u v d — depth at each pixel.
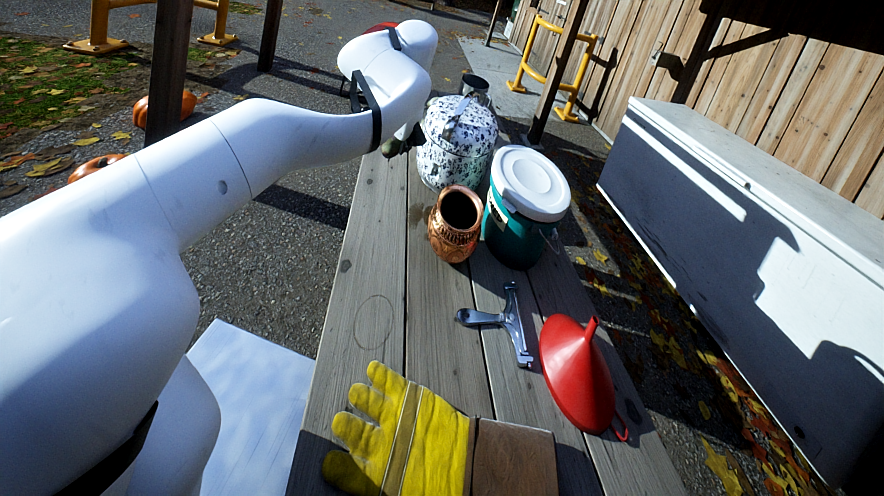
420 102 0.337
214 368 0.491
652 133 1.730
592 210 1.845
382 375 0.412
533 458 0.373
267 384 0.490
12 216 0.150
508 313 0.534
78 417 0.114
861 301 0.925
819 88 1.543
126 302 0.134
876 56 1.388
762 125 1.722
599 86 3.079
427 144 0.763
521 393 0.443
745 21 1.937
